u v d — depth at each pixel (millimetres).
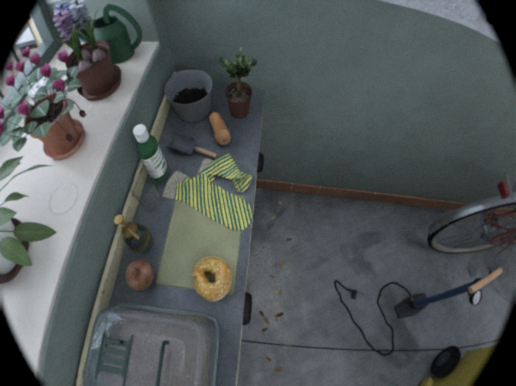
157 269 687
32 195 562
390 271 1528
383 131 1220
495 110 996
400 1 733
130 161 757
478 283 884
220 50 960
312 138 1317
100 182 614
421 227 1674
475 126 1099
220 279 633
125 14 701
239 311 647
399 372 1261
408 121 1145
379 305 1423
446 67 889
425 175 1468
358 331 1364
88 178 591
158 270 683
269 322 1375
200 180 794
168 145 878
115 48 752
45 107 488
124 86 746
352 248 1591
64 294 495
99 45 700
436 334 1352
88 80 661
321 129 1257
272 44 921
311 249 1578
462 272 1529
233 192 808
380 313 1410
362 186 1640
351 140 1299
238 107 899
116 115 689
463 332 1350
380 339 1344
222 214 765
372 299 1447
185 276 680
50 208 549
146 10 766
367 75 980
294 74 1018
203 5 821
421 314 1407
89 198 573
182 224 749
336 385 1235
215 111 969
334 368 1274
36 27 749
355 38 863
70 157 618
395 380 1242
